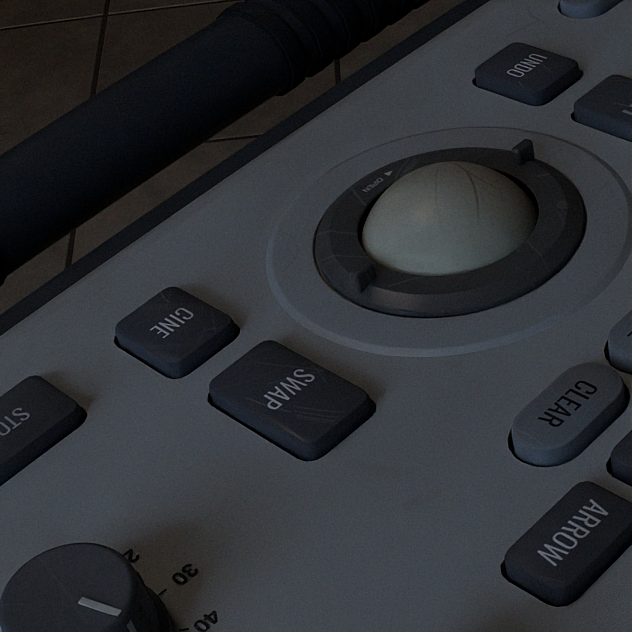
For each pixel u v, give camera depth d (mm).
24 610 283
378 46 1808
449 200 365
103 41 1887
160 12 1918
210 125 496
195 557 310
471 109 423
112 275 393
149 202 1637
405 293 357
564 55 437
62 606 282
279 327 363
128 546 316
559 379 324
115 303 384
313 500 316
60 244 1603
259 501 319
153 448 338
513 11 463
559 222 367
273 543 309
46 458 342
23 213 458
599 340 337
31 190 460
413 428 327
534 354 338
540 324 345
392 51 489
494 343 343
